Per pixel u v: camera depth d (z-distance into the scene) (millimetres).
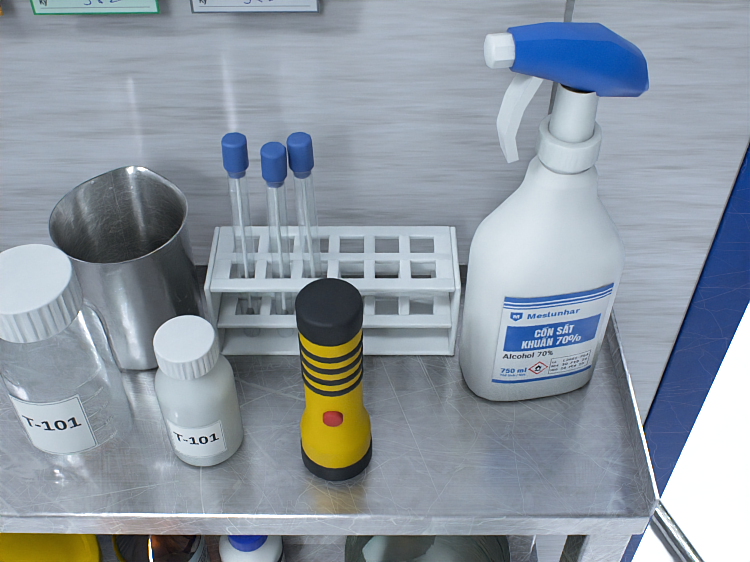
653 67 603
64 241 592
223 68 605
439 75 609
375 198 689
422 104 626
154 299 579
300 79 611
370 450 567
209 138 648
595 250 517
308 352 487
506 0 568
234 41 590
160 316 592
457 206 694
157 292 577
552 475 566
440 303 623
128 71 607
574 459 574
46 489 560
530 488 560
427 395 610
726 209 697
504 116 467
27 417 532
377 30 584
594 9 572
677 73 606
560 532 560
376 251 730
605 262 523
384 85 615
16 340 490
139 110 630
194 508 551
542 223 504
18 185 680
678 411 887
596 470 569
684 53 595
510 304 532
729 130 641
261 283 587
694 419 897
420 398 608
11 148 654
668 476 975
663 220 704
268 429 591
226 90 618
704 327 794
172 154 658
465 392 612
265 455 577
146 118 635
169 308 593
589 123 466
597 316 554
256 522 552
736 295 764
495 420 596
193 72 607
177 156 659
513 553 936
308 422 542
